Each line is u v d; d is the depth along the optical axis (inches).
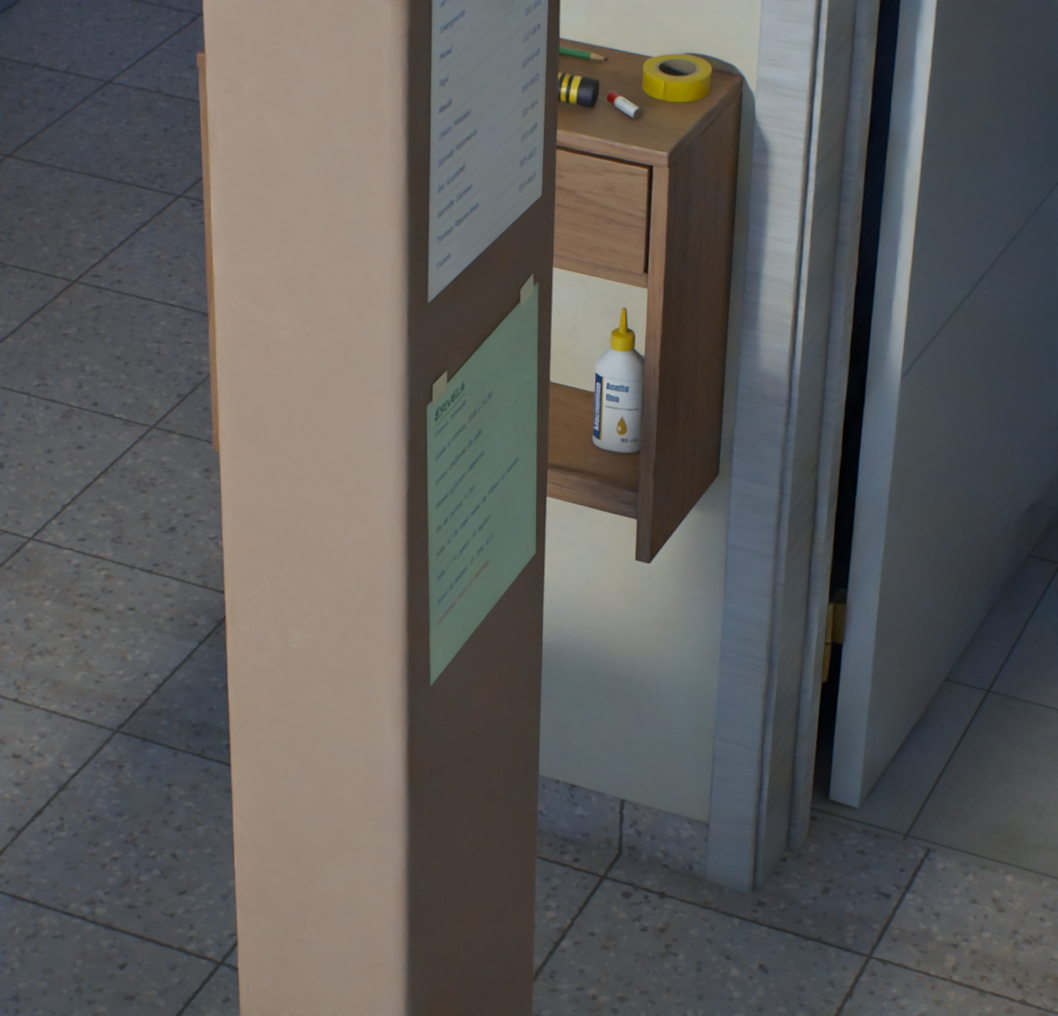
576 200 110.74
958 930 130.66
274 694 72.51
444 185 65.76
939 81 119.75
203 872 132.79
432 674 71.89
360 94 63.45
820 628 129.05
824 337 121.14
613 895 132.09
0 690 143.48
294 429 68.42
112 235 181.24
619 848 134.31
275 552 70.38
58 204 184.38
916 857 134.67
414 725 71.70
